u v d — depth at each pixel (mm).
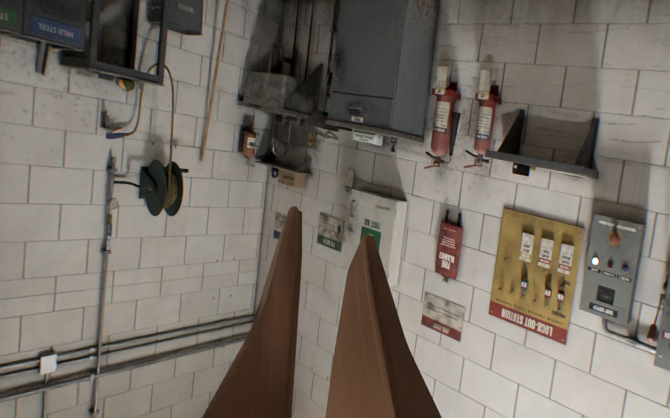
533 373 3096
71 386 3597
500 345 3239
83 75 3231
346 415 112
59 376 3521
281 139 4645
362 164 4015
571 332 2950
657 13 2677
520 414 3147
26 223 3215
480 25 3352
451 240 3425
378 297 111
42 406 3458
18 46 3040
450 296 3482
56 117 3264
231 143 4400
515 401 3171
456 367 3446
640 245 2632
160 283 4046
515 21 3193
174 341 4232
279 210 4674
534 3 3114
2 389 3245
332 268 4223
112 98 3529
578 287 2928
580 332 2917
